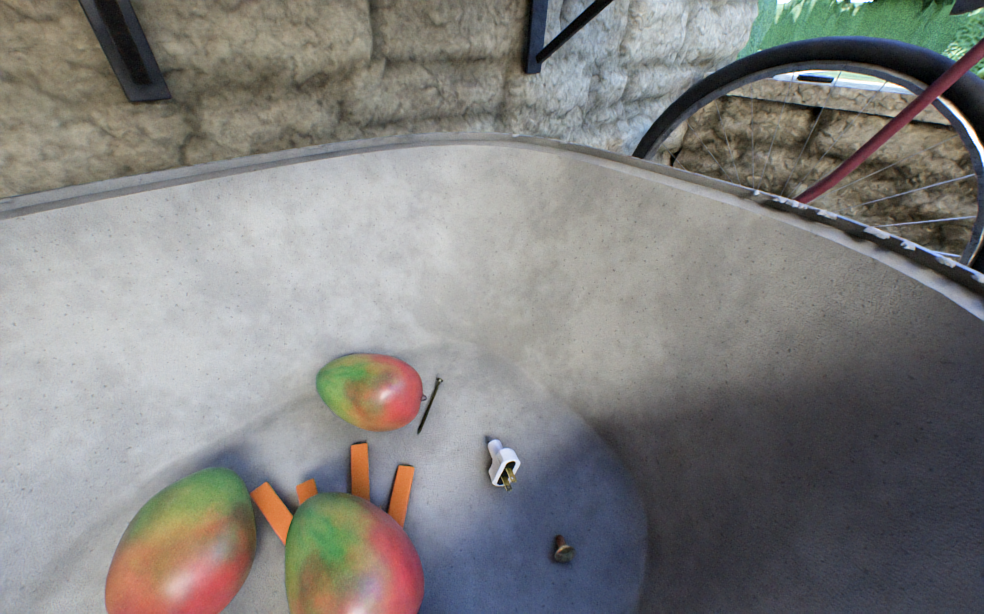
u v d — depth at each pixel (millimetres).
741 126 989
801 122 892
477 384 470
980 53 448
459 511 345
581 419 422
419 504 350
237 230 370
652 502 337
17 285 283
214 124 408
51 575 295
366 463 374
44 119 313
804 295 271
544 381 459
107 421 334
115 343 329
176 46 349
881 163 814
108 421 335
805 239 275
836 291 256
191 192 341
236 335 390
